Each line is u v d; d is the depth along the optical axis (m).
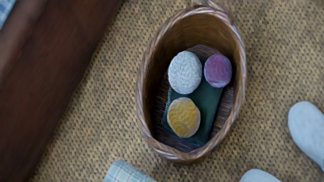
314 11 1.858
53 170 1.826
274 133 1.791
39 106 1.589
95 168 1.816
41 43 1.448
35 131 1.632
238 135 1.799
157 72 1.783
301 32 1.847
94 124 1.845
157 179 1.793
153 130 1.759
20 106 1.488
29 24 1.320
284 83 1.819
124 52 1.884
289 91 1.813
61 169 1.825
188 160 1.591
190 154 1.591
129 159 1.813
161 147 1.550
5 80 1.326
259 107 1.811
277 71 1.829
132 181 1.386
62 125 1.853
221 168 1.783
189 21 1.730
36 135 1.652
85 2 1.581
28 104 1.526
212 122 1.765
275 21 1.862
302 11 1.861
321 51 1.830
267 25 1.862
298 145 1.763
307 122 1.732
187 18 1.702
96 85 1.870
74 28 1.586
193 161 1.751
